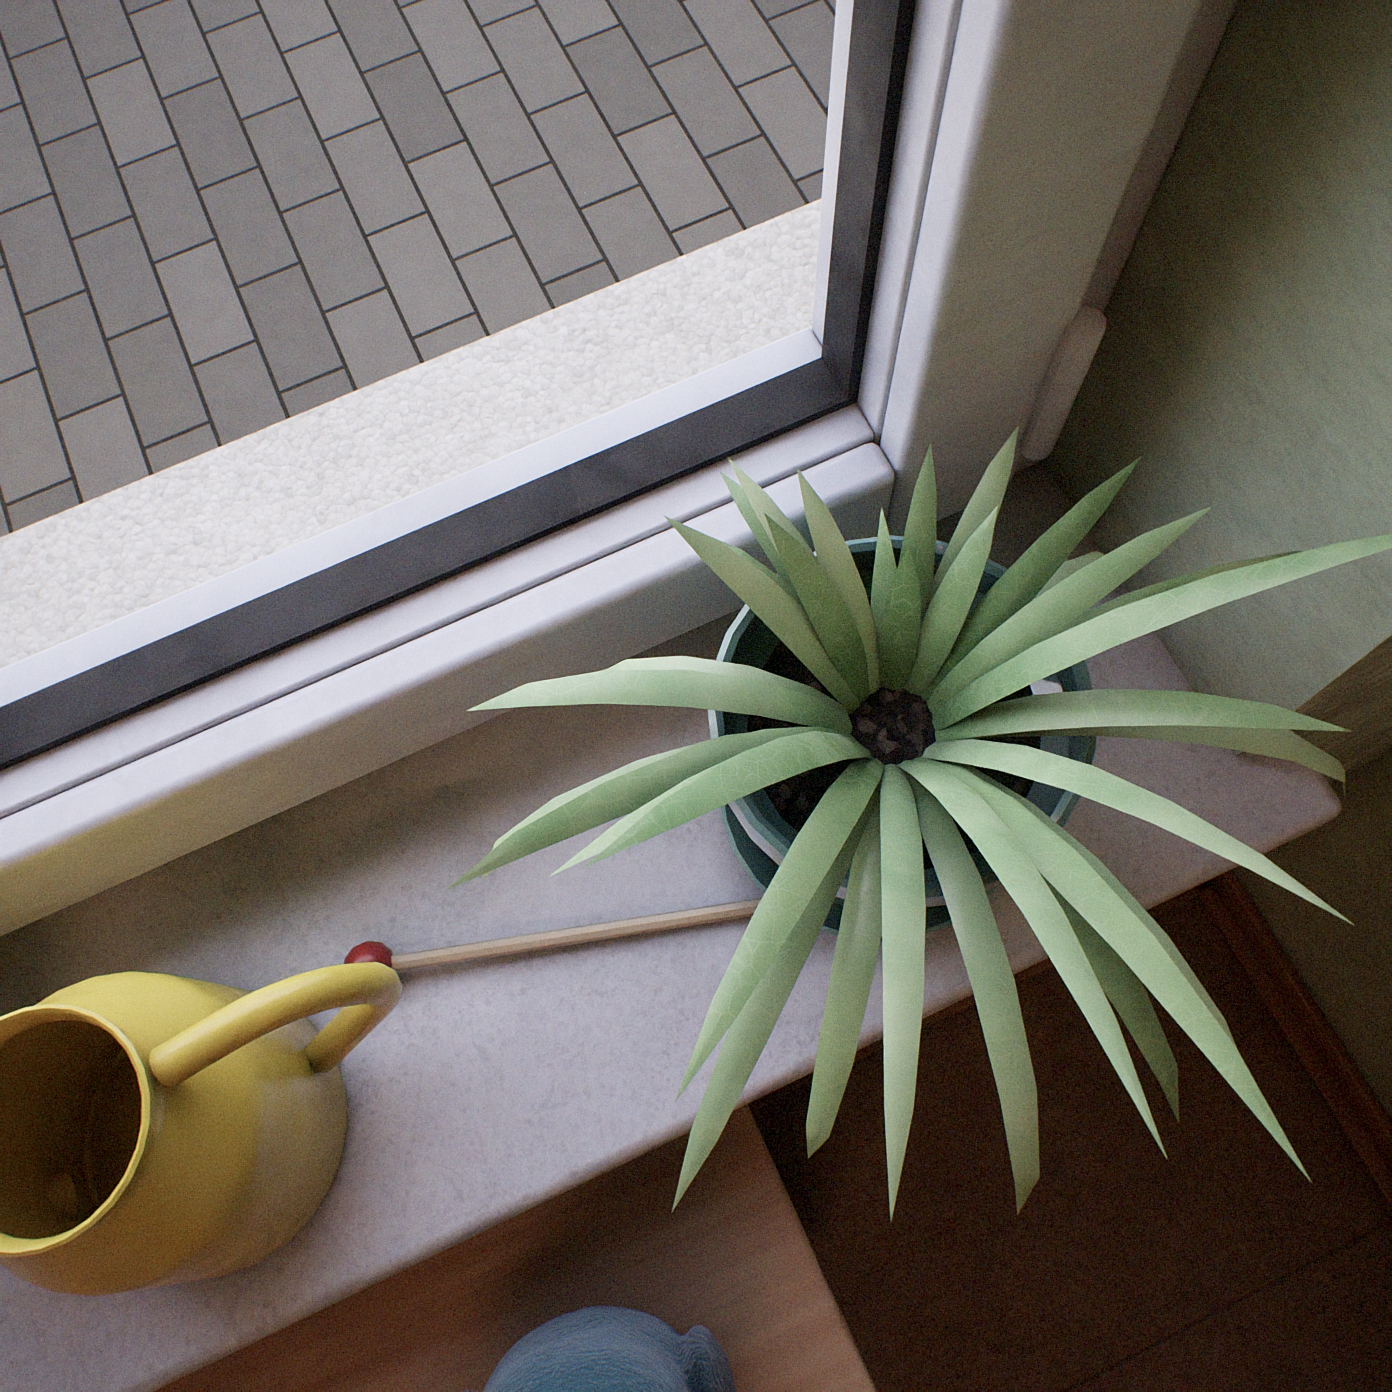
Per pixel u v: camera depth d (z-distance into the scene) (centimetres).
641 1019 49.8
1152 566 51.9
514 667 46.7
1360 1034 123.7
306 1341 55.9
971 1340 124.9
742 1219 56.6
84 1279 38.2
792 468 46.8
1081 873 33.0
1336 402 37.3
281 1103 42.7
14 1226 42.0
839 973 36.9
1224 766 51.9
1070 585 37.5
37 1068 44.9
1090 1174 129.6
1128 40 29.9
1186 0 29.5
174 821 45.8
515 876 52.1
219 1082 39.8
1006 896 50.6
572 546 46.1
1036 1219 128.4
